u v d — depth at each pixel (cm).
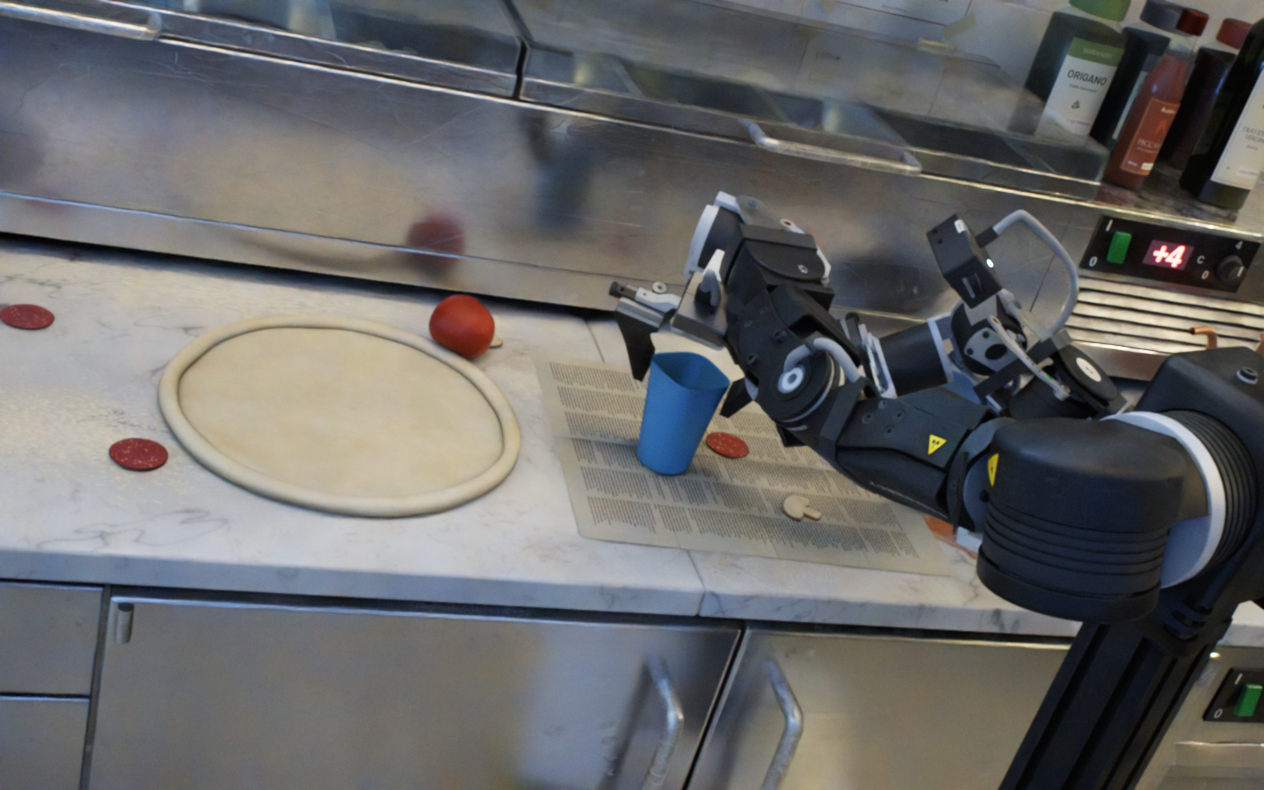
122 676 110.5
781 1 182.2
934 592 128.5
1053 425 82.2
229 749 116.8
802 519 133.0
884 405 91.8
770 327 101.7
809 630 126.6
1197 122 186.2
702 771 131.8
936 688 133.8
